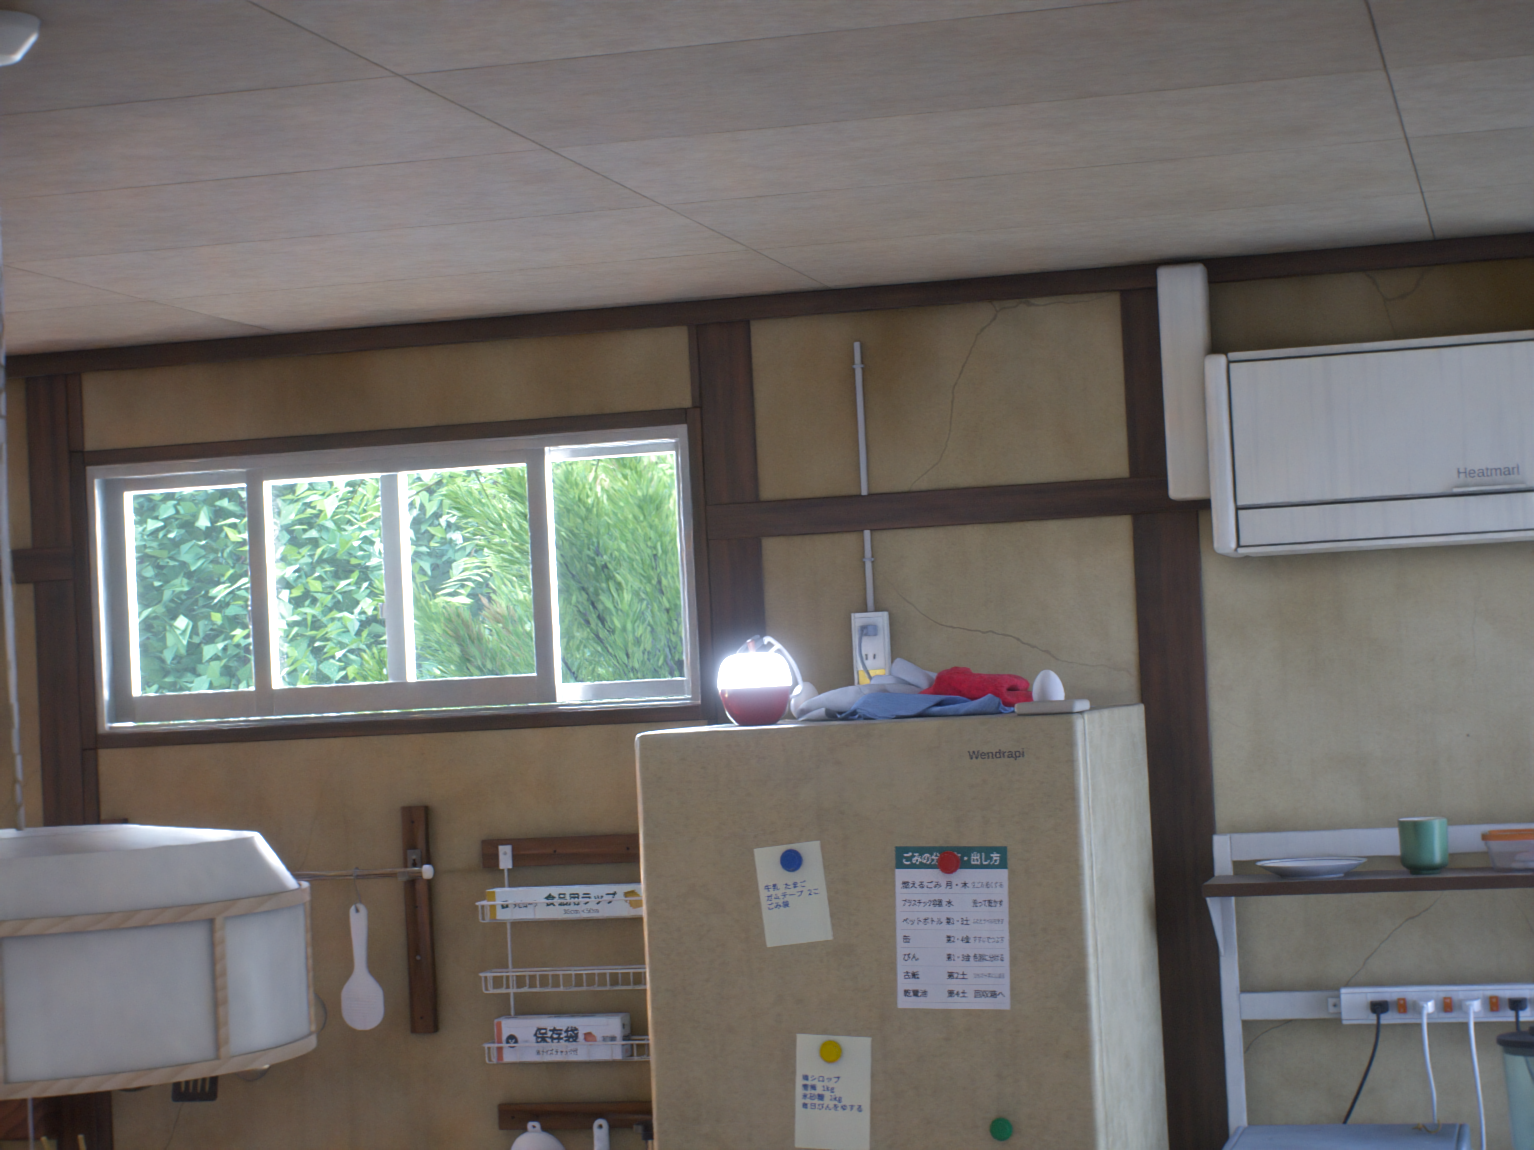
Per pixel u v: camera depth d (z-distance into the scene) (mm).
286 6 2803
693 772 4319
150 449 5341
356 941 5156
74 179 3652
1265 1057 4863
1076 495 4947
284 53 3004
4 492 2782
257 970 2668
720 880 4306
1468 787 4797
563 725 5150
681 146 3631
